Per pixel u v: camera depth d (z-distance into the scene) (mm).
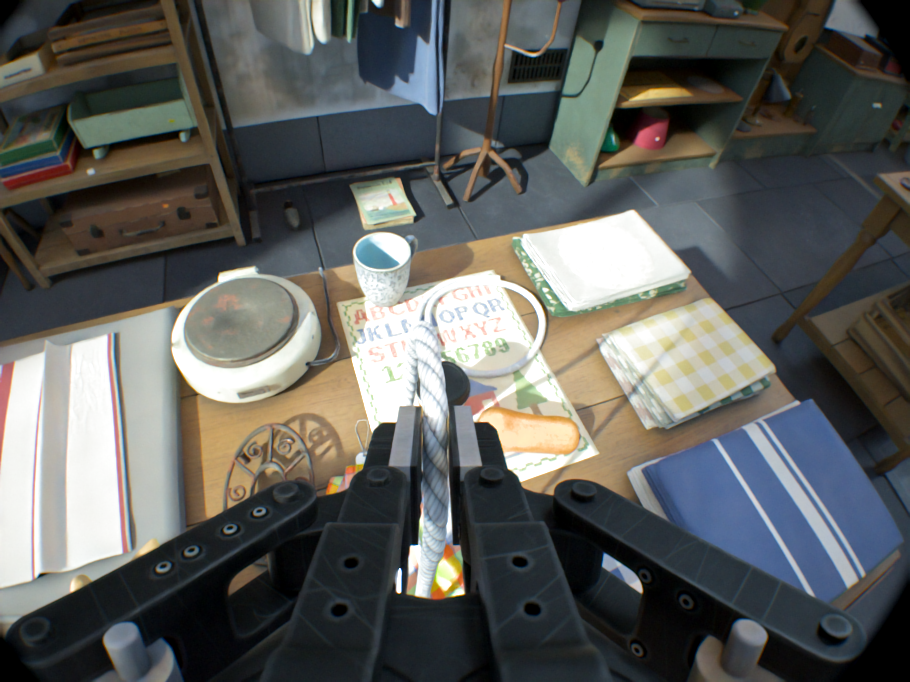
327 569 66
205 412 611
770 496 523
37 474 506
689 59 2359
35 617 55
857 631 53
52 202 1852
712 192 2373
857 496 522
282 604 88
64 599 61
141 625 62
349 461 583
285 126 1999
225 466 567
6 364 610
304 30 1419
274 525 83
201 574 70
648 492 551
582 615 88
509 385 666
